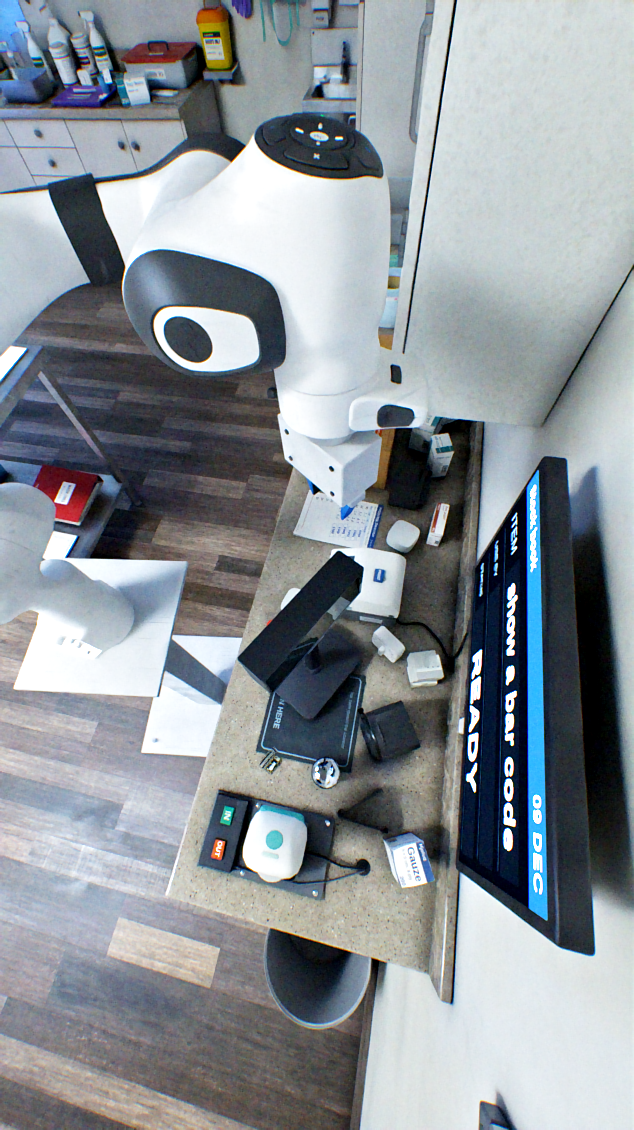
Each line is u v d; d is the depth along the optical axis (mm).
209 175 274
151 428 2555
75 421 1756
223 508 2257
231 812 790
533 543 401
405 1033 848
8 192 316
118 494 2095
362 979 1157
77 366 2858
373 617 918
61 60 2542
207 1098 1279
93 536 1983
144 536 2207
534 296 487
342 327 271
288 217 223
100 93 2572
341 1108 1253
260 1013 1357
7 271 318
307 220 222
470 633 584
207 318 258
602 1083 293
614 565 386
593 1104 298
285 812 654
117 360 2861
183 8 2456
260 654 585
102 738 1766
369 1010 1315
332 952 1411
